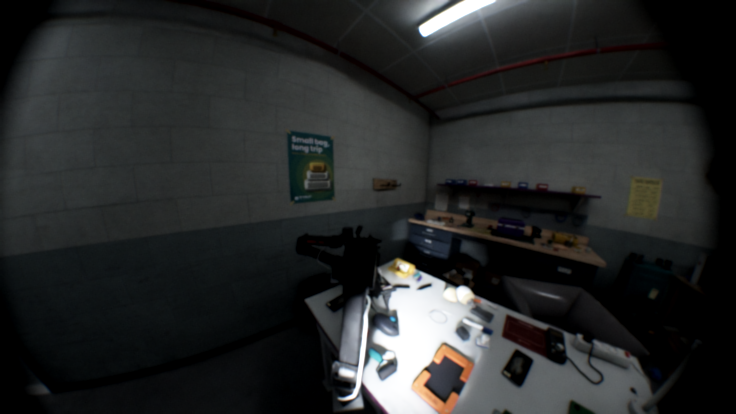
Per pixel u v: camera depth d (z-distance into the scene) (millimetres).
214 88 760
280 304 1302
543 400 224
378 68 1402
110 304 517
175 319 787
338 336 552
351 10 764
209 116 785
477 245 2050
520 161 1516
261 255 1148
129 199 584
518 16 551
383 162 1826
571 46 555
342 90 1329
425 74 1424
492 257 1891
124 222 576
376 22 859
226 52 735
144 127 572
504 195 1717
